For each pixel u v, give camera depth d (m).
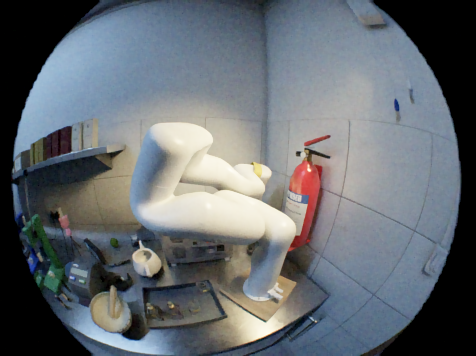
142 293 0.326
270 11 0.465
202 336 0.241
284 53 0.522
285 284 0.443
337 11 0.147
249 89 0.679
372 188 0.293
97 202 0.513
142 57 0.423
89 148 0.341
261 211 0.372
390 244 0.212
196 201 0.224
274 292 0.378
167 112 0.569
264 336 0.248
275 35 0.528
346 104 0.334
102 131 0.456
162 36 0.414
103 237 0.553
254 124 0.742
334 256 0.410
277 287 0.401
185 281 0.459
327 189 0.459
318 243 0.490
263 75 0.683
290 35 0.438
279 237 0.307
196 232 0.214
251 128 0.742
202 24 0.460
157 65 0.474
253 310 0.342
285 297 0.383
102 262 0.391
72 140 0.286
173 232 0.205
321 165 0.477
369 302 0.205
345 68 0.284
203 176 0.363
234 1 0.428
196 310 0.298
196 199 0.227
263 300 0.373
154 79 0.494
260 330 0.271
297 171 0.457
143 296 0.317
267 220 0.339
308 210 0.449
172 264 0.525
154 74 0.485
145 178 0.196
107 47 0.289
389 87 0.167
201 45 0.514
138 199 0.210
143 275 0.409
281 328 0.272
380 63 0.154
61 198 0.381
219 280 0.486
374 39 0.113
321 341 0.305
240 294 0.410
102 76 0.358
